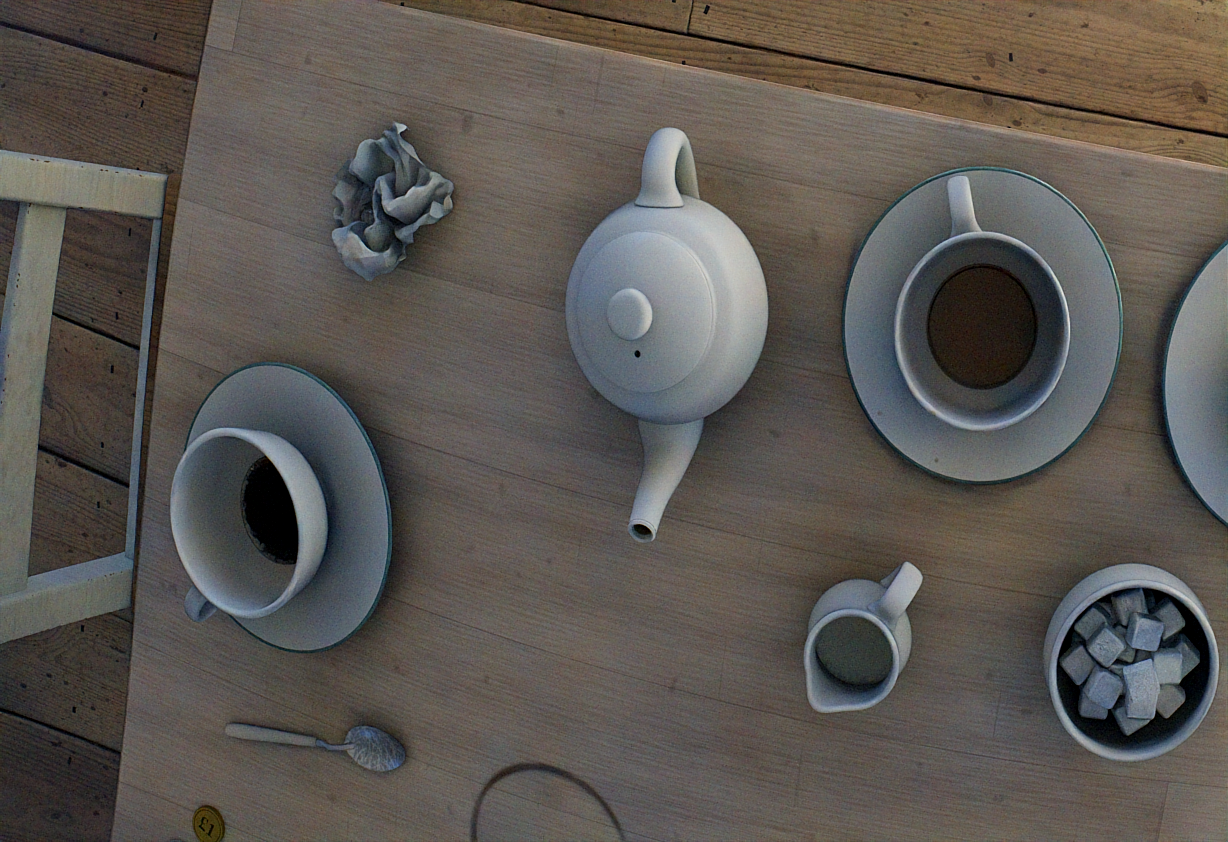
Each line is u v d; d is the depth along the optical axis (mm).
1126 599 558
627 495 599
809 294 618
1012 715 587
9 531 737
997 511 603
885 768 580
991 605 596
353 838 561
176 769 561
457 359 607
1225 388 608
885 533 600
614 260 528
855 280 602
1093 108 1392
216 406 580
